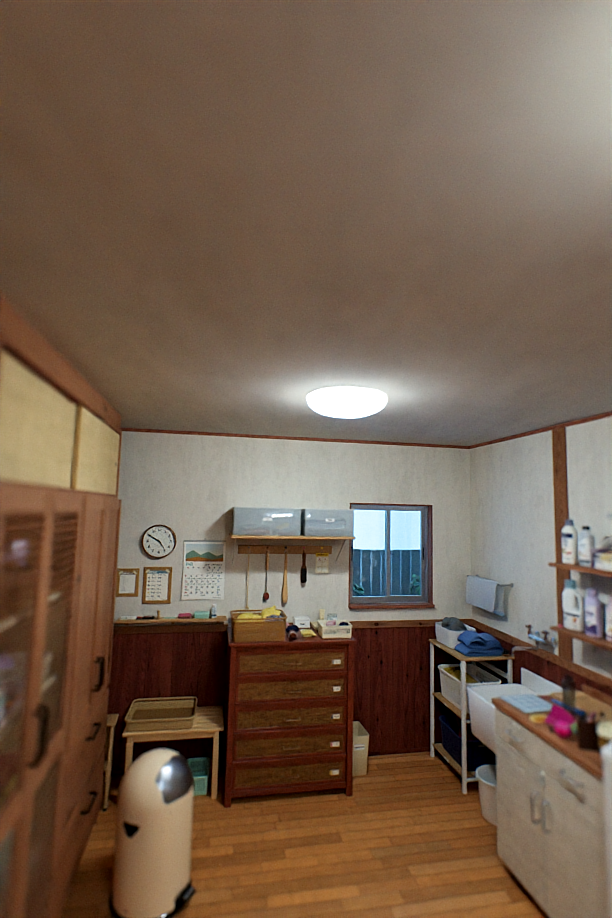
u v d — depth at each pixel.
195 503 3.508
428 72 0.612
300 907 2.192
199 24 0.558
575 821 1.960
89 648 2.327
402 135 0.716
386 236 0.979
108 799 2.909
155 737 2.966
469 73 0.612
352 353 1.710
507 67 0.603
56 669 1.997
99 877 2.340
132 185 0.842
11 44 0.588
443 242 0.996
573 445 2.824
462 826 2.787
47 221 0.955
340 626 3.175
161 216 0.930
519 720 2.318
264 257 1.072
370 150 0.747
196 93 0.652
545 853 2.125
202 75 0.624
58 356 1.781
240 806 2.925
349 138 0.724
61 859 1.988
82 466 2.160
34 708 1.590
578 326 1.419
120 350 1.738
